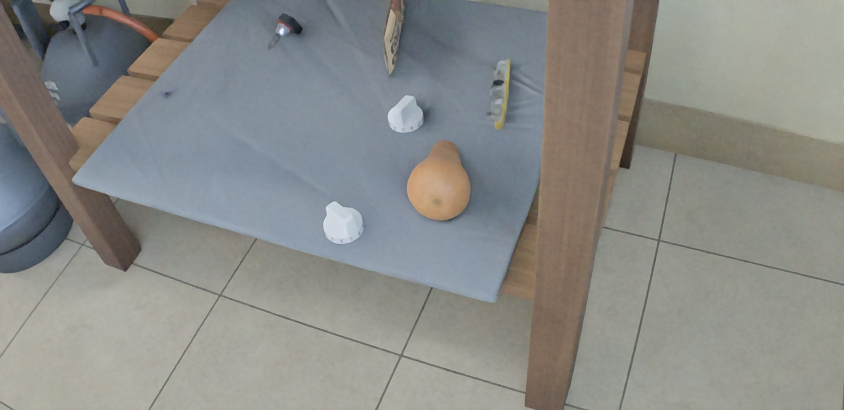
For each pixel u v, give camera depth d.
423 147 0.840
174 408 0.910
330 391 0.912
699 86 1.028
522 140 0.833
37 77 0.821
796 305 0.921
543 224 0.587
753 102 1.007
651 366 0.889
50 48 1.171
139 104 0.953
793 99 0.972
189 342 0.980
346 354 0.947
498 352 0.928
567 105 0.481
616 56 0.434
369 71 0.947
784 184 1.069
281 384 0.924
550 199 0.560
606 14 0.414
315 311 0.998
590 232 0.571
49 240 1.102
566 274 0.627
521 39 0.965
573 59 0.450
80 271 1.085
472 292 0.700
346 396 0.905
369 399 0.899
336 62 0.968
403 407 0.888
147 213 1.157
